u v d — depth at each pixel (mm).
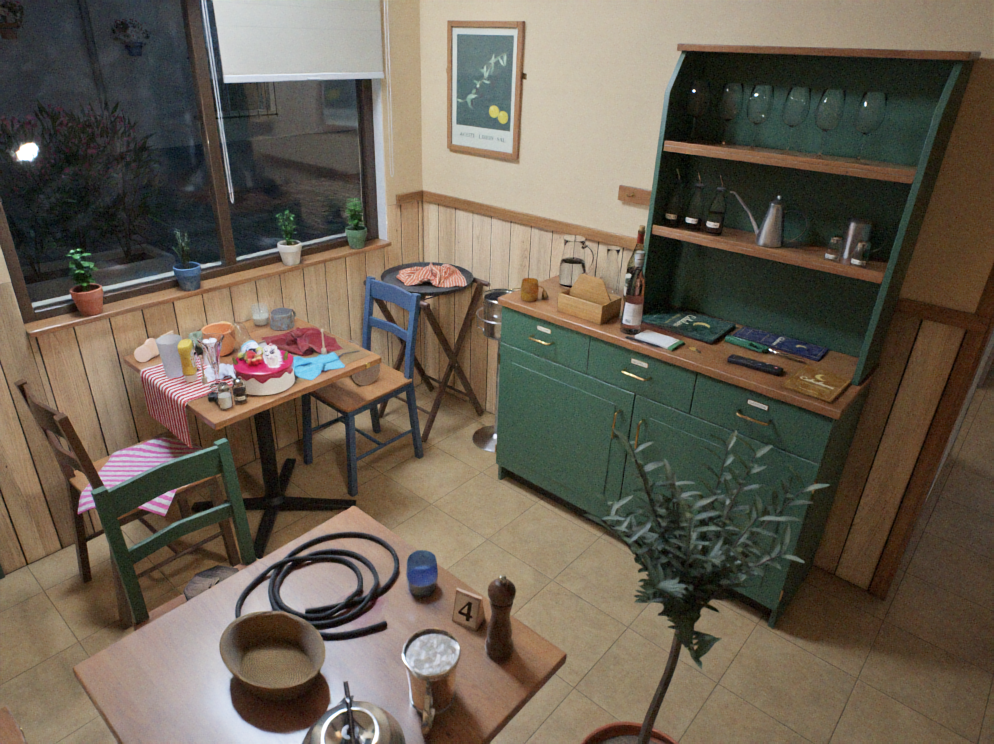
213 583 1741
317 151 9316
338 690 1275
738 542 1181
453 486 3075
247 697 1257
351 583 1524
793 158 2002
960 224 1986
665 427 2373
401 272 3316
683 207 2519
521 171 3015
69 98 6929
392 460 3251
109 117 7177
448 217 3422
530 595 2485
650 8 2397
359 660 1337
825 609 2458
